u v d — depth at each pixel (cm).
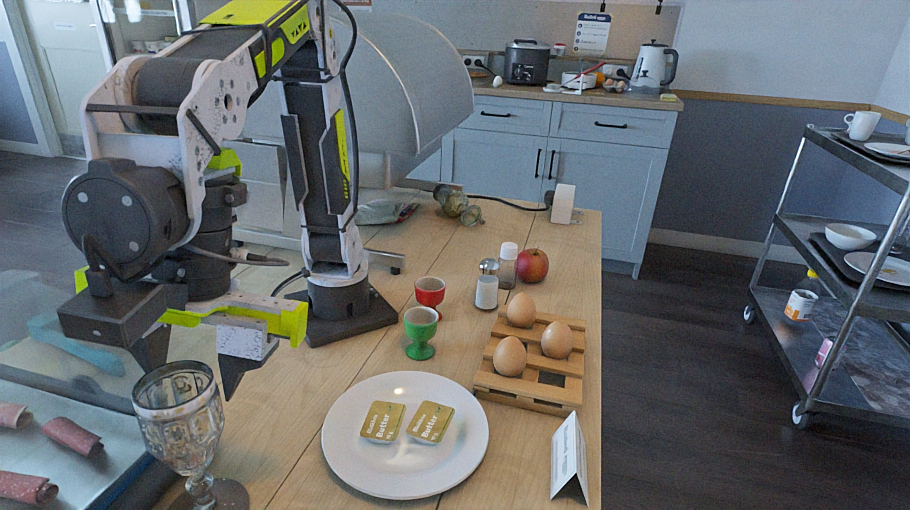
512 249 85.4
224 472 52.1
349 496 50.1
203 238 37.0
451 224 114.9
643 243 247.8
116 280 32.4
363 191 133.0
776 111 257.1
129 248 30.3
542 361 66.1
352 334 74.1
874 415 152.5
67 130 405.3
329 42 55.1
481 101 240.6
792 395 182.8
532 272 88.6
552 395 60.3
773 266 279.8
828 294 253.0
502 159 250.5
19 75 383.5
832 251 176.4
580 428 56.7
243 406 60.7
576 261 100.2
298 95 57.9
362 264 77.5
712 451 157.4
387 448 54.9
